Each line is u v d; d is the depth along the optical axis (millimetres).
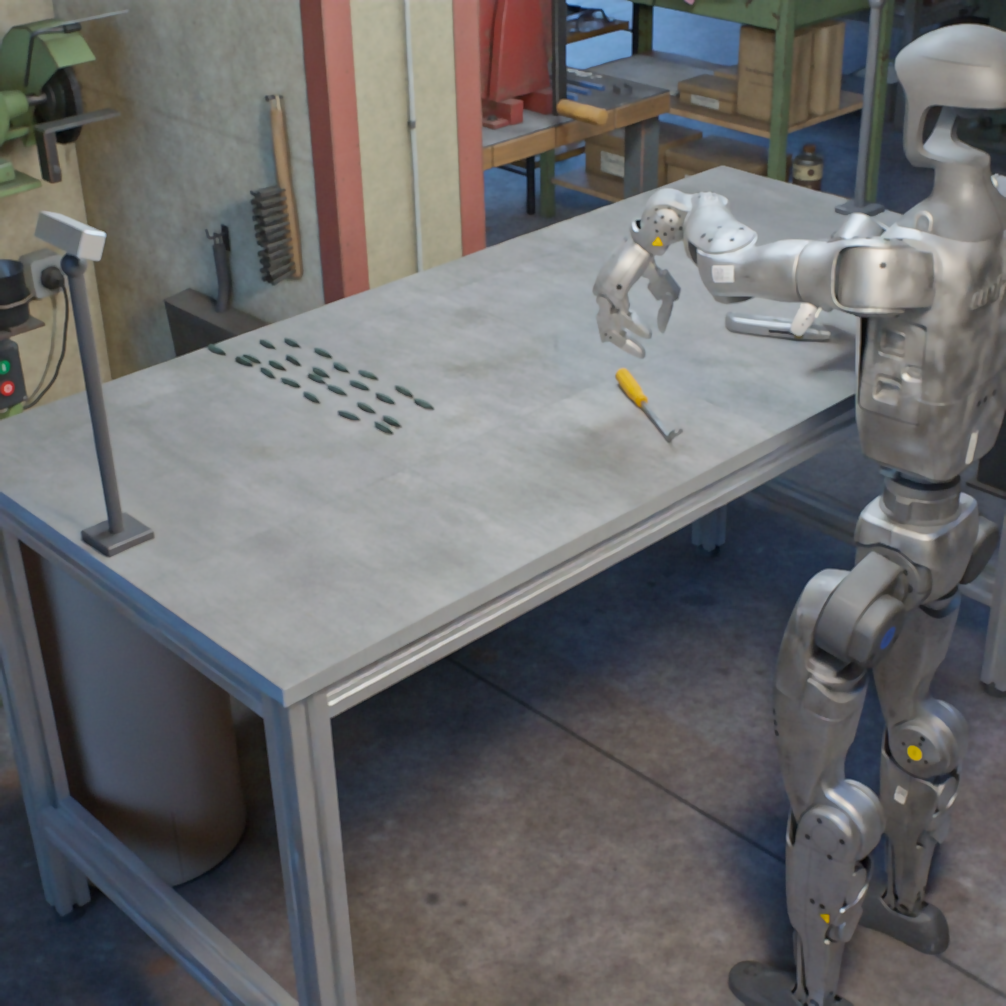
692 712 2828
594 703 2858
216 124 2642
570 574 1841
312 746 1656
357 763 2727
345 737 2790
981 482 3501
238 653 1623
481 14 2917
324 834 1709
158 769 2364
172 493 1917
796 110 4348
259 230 2661
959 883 2441
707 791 2642
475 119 2608
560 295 2424
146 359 3118
